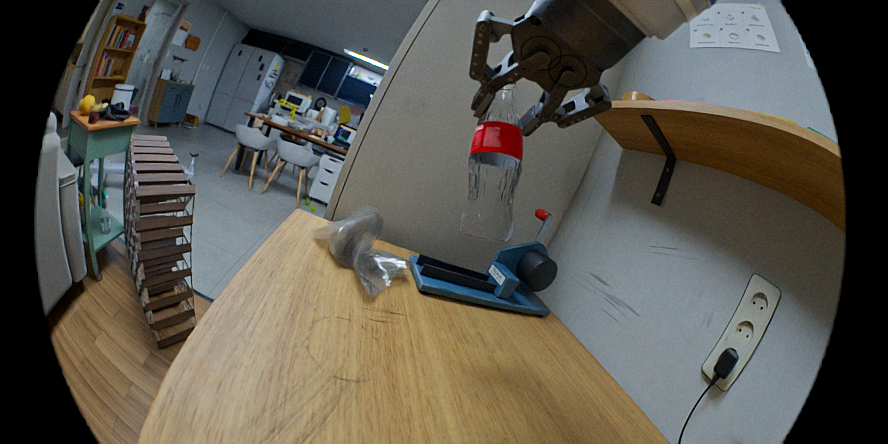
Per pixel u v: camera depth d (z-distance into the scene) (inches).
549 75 6.60
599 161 22.07
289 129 94.81
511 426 7.12
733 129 6.04
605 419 8.39
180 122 106.69
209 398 3.27
